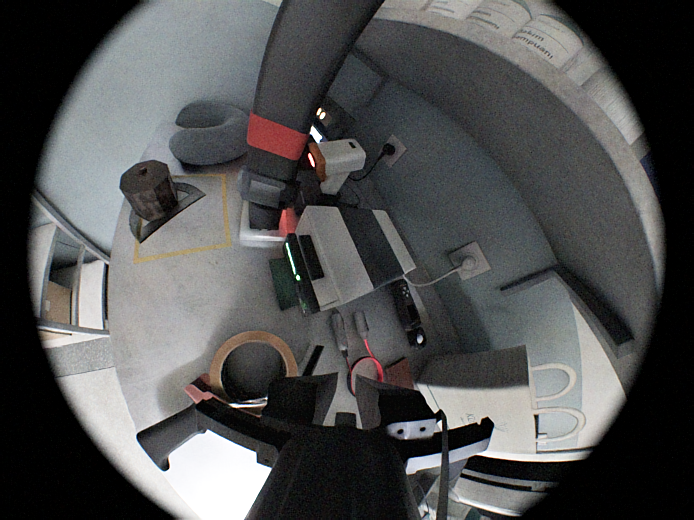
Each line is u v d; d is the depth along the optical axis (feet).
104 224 0.835
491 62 0.177
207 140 0.678
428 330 1.270
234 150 0.866
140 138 0.670
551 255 0.614
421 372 0.988
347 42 0.171
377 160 1.502
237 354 0.523
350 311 0.952
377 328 0.994
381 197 1.598
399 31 0.314
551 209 0.410
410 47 0.393
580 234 0.248
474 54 0.196
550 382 0.496
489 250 0.970
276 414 0.174
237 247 0.752
